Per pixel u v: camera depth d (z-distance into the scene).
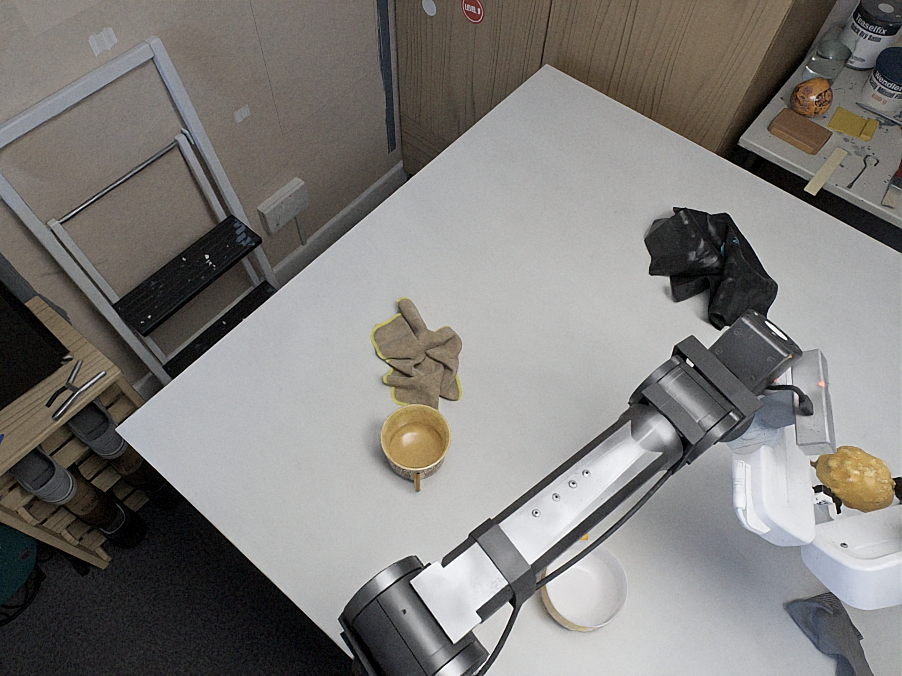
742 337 0.539
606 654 0.815
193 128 1.321
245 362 1.001
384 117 1.933
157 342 1.693
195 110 1.369
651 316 1.069
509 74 1.570
